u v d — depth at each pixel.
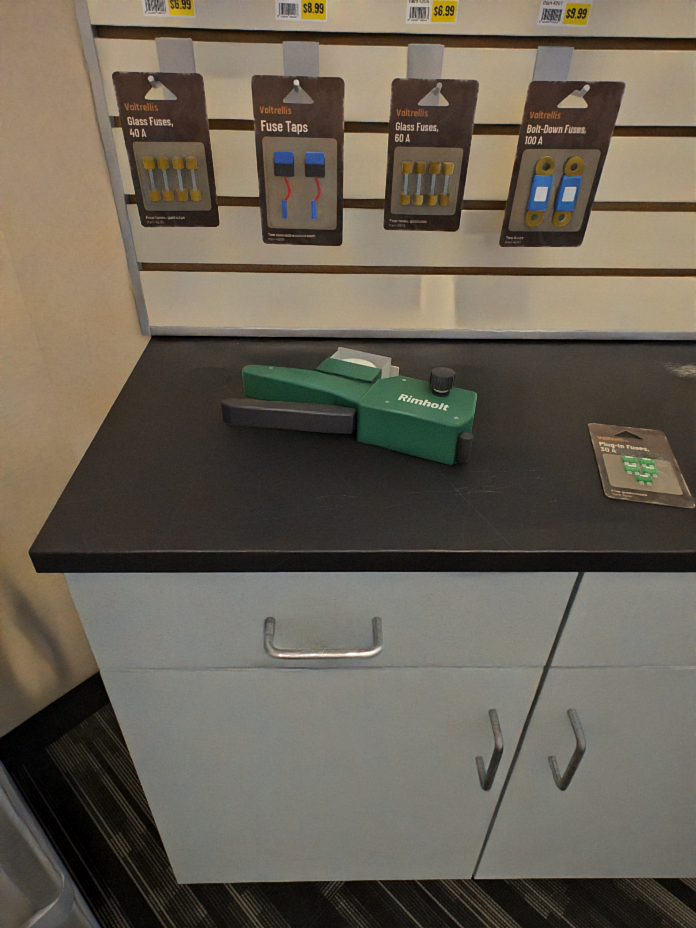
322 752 0.679
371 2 0.583
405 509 0.517
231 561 0.479
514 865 0.874
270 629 0.528
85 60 0.622
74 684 1.121
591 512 0.519
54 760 1.115
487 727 0.654
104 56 0.605
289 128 0.569
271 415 0.583
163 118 0.562
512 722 0.649
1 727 1.038
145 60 0.607
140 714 0.626
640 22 0.598
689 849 0.849
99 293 0.767
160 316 0.767
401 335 0.785
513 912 0.940
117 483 0.538
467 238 0.716
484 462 0.575
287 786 0.723
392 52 0.607
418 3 0.584
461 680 0.602
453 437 0.549
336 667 0.589
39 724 1.095
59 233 0.723
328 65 0.612
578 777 0.723
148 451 0.579
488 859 0.860
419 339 0.795
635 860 0.869
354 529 0.495
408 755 0.686
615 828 0.807
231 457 0.573
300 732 0.653
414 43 0.614
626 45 0.619
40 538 0.480
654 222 0.710
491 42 0.615
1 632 0.956
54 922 0.508
